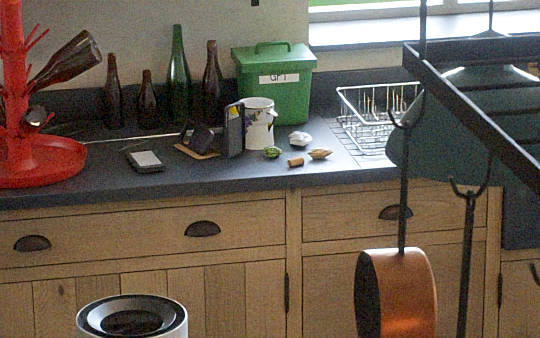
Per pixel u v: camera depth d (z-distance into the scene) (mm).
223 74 4992
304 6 4974
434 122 2291
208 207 4472
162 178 4433
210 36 4945
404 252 2057
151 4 4878
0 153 4636
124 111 4946
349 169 4483
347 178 4488
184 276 4523
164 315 3491
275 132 4802
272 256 4556
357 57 5060
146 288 4512
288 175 4451
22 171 4487
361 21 5265
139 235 4458
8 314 4456
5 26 4381
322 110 5002
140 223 4448
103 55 4898
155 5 4881
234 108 4745
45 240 4402
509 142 1696
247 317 4601
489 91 2283
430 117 2300
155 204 4439
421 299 2013
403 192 2026
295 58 4800
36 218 4389
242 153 4612
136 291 4509
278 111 4837
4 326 4465
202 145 4613
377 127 4835
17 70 4420
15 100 4439
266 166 4516
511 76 2311
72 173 4444
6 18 4372
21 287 4438
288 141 4721
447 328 4739
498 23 5217
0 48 4356
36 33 4837
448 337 4749
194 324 4575
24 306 4458
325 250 4583
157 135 4756
